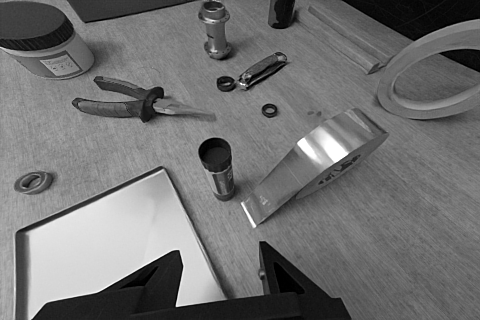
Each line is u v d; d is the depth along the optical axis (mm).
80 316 66
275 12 381
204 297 179
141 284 94
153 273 100
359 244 205
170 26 399
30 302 179
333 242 206
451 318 180
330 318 84
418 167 251
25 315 174
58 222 210
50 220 210
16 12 290
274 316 63
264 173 243
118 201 221
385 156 258
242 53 363
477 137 274
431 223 218
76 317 66
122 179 236
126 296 70
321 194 231
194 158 252
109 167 244
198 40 379
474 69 338
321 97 310
